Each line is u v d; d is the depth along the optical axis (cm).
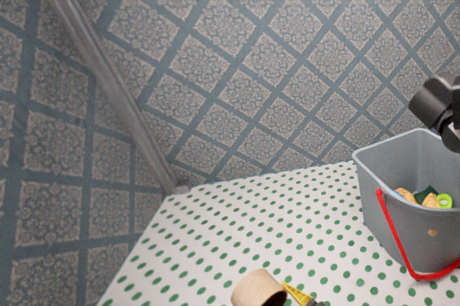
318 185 98.5
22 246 47.5
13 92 49.6
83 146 62.8
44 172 53.1
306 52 84.9
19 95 50.6
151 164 85.3
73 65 63.3
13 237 46.3
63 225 55.3
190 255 71.9
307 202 90.4
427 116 33.4
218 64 79.3
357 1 81.5
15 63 50.7
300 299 44.4
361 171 68.3
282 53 82.9
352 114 101.8
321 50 85.9
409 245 62.2
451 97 31.0
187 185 93.8
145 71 74.8
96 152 66.2
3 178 46.1
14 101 49.6
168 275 66.7
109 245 66.0
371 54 91.6
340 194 94.1
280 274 67.0
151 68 74.9
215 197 92.6
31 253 48.7
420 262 64.6
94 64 67.9
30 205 49.7
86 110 65.1
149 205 83.2
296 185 98.5
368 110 102.9
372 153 74.7
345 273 67.2
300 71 87.5
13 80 49.9
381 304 60.5
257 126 93.1
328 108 97.5
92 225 62.1
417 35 92.9
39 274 49.5
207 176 97.5
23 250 47.5
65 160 57.8
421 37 93.7
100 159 67.1
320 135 102.5
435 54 98.8
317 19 80.8
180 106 82.3
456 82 31.1
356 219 83.5
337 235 77.9
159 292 62.9
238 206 88.7
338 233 78.6
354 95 97.8
